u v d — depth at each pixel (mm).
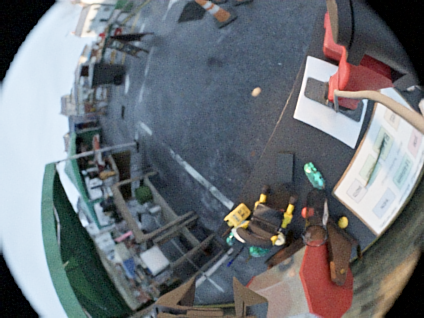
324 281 186
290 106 379
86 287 1406
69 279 1118
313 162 373
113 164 2306
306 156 386
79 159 6531
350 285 158
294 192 437
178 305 78
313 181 336
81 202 6854
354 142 258
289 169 412
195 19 1195
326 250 274
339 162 312
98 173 7076
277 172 442
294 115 371
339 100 157
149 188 2325
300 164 405
